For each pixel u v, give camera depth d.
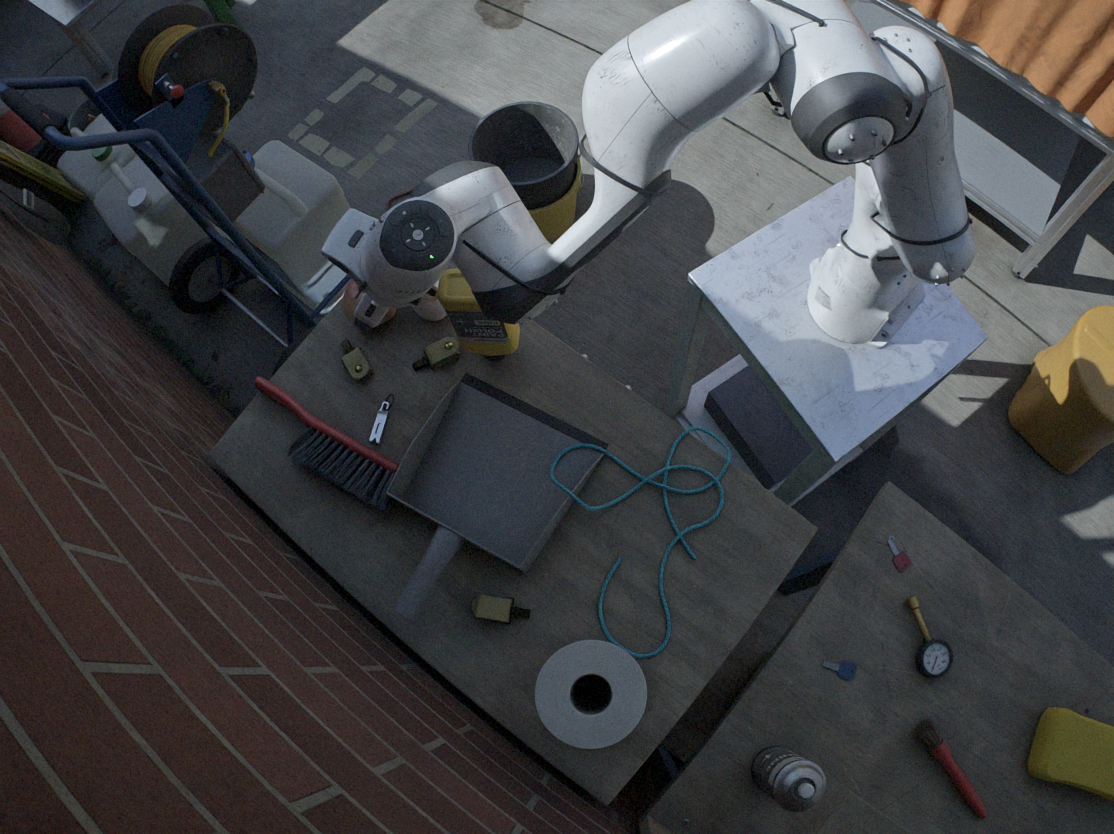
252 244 1.834
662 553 0.967
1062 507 1.783
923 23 1.518
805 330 1.151
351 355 1.069
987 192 1.836
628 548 0.973
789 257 1.191
